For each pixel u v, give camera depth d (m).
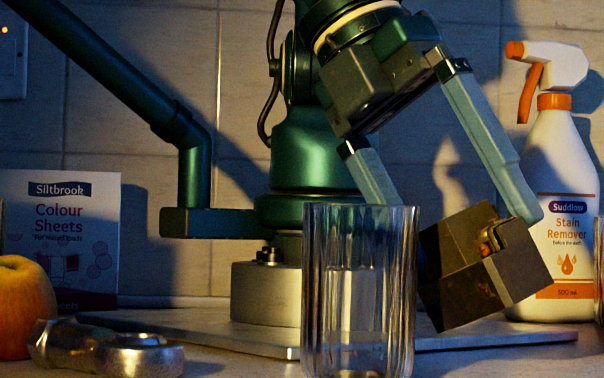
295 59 0.936
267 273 0.905
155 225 1.179
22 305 0.710
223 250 1.190
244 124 1.198
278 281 0.899
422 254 0.743
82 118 1.169
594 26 1.270
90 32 0.846
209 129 1.192
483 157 0.696
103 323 0.948
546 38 1.260
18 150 1.157
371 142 0.943
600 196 1.265
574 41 1.265
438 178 1.233
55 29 0.827
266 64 1.204
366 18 0.724
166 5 1.188
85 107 1.170
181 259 1.182
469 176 1.239
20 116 1.159
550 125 1.131
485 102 0.707
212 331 0.849
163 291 1.178
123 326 0.923
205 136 0.917
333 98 0.723
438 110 1.236
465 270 0.674
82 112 1.170
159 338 0.650
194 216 0.901
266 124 1.202
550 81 1.137
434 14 1.238
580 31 1.267
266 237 0.943
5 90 1.145
